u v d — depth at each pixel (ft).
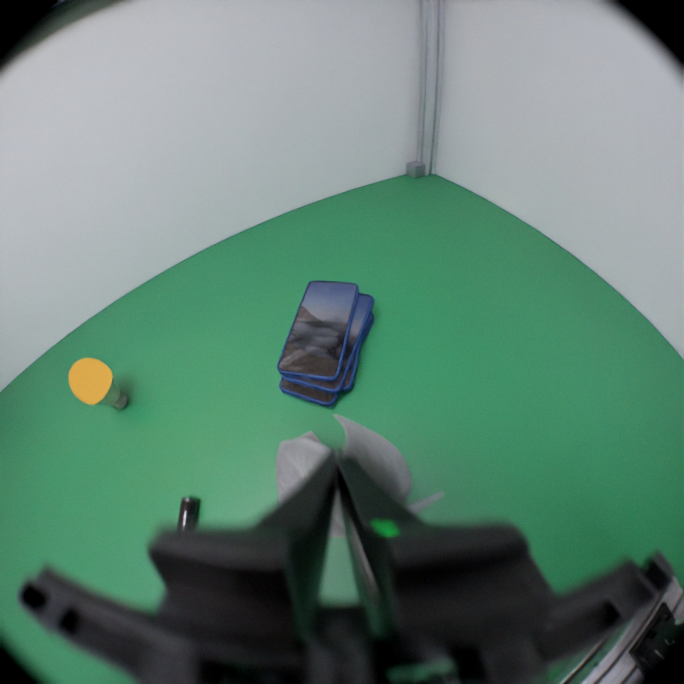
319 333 1.078
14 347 1.258
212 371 1.221
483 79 1.233
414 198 1.935
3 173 0.643
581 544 0.650
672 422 0.787
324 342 1.052
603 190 1.051
